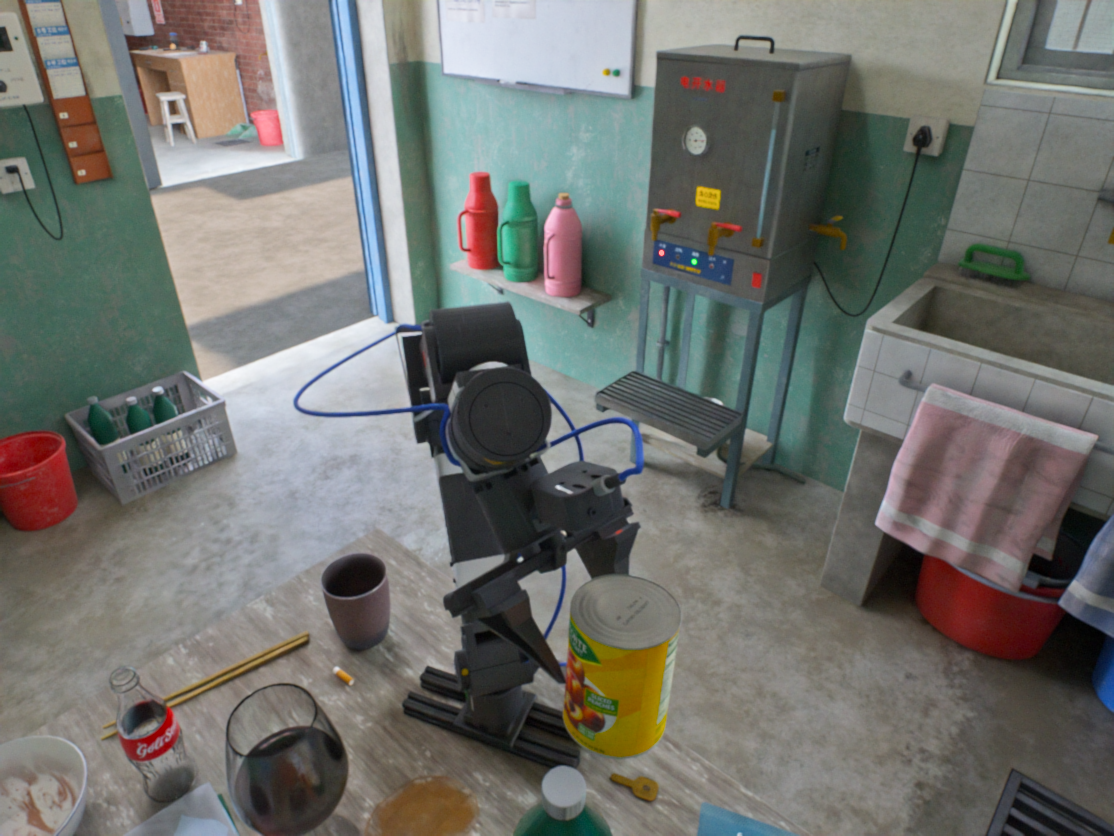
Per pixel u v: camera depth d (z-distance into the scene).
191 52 7.423
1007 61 1.707
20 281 2.166
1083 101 1.569
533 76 2.553
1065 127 1.610
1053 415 1.407
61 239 2.209
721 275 1.993
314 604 0.973
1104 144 1.574
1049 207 1.691
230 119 7.553
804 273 2.089
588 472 0.482
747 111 1.762
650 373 2.752
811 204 1.955
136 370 2.523
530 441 0.470
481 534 0.747
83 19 2.051
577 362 2.996
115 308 2.399
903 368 1.574
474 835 0.712
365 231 3.343
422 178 3.151
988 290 1.756
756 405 2.485
